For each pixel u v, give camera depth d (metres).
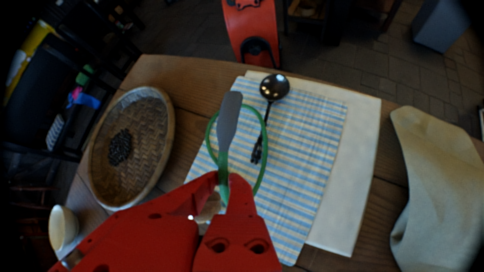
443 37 0.803
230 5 0.557
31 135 0.749
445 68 0.883
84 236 0.257
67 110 1.078
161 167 0.227
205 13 1.741
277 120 0.240
